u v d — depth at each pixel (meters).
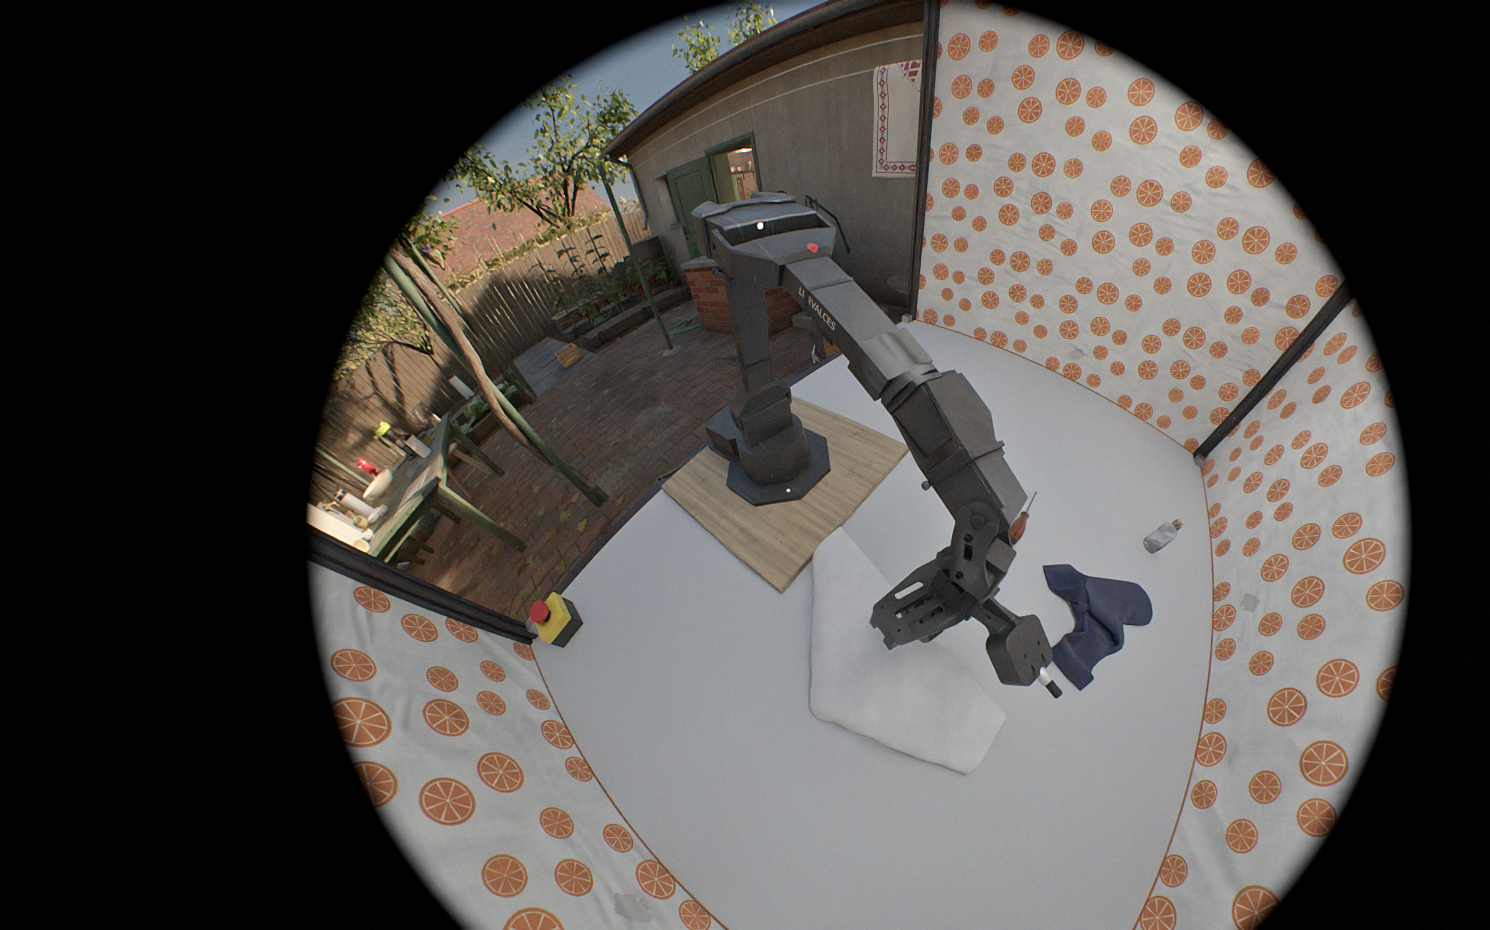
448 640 0.229
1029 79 0.248
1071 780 0.309
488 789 0.154
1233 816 0.173
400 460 0.989
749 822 0.301
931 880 0.259
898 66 0.376
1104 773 0.306
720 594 0.468
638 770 0.323
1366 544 0.136
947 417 0.173
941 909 0.236
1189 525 0.519
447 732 0.153
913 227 0.691
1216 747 0.260
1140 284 0.473
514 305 3.381
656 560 0.500
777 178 2.143
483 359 3.387
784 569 0.471
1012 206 0.517
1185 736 0.308
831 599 0.413
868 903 0.246
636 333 3.144
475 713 0.204
